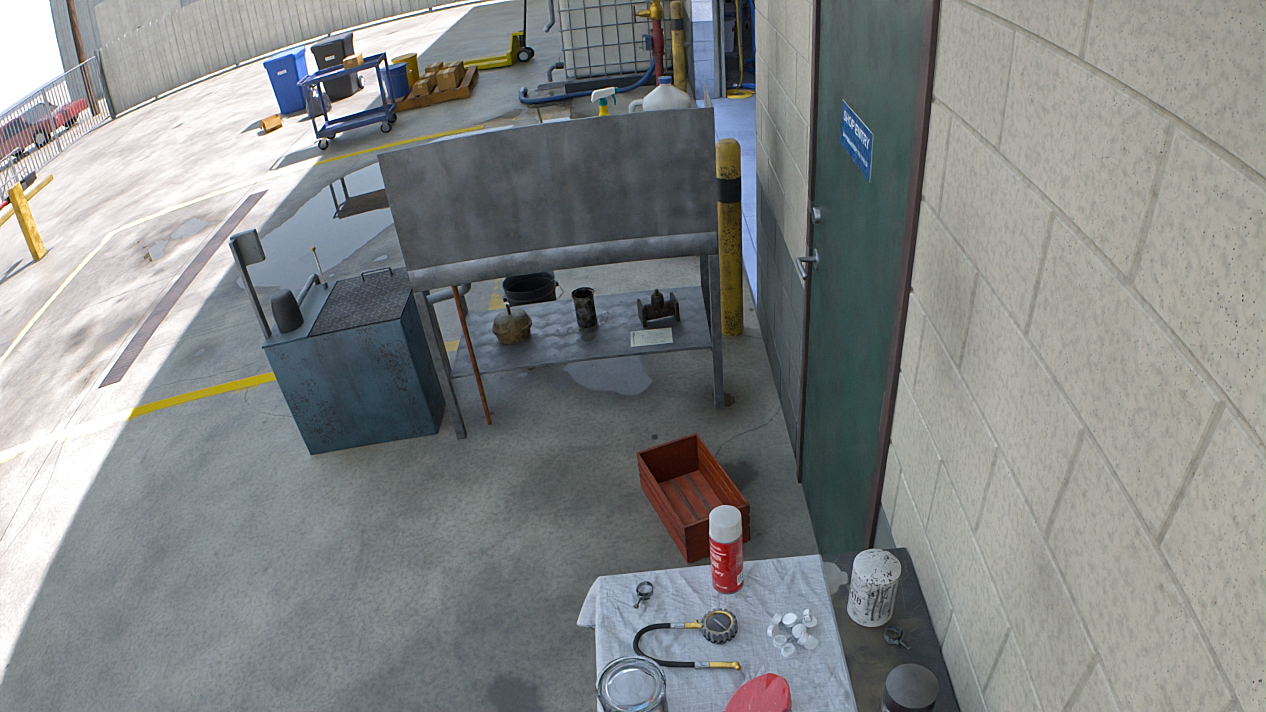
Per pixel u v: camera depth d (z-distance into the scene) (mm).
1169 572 773
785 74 2352
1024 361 1050
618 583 1715
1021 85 869
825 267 2227
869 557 1552
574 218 2688
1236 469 630
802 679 1561
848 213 1870
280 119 7501
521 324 3269
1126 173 701
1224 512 658
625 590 1705
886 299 1669
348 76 7849
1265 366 564
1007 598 1232
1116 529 870
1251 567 627
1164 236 666
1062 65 756
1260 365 570
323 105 6524
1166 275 680
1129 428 808
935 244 1315
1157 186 658
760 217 3408
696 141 2508
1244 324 579
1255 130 487
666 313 3357
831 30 1692
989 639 1328
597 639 1631
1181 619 755
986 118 999
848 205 1856
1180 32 530
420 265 2729
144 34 11154
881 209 1591
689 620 1653
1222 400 638
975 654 1405
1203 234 604
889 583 1532
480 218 2624
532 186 2560
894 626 1617
